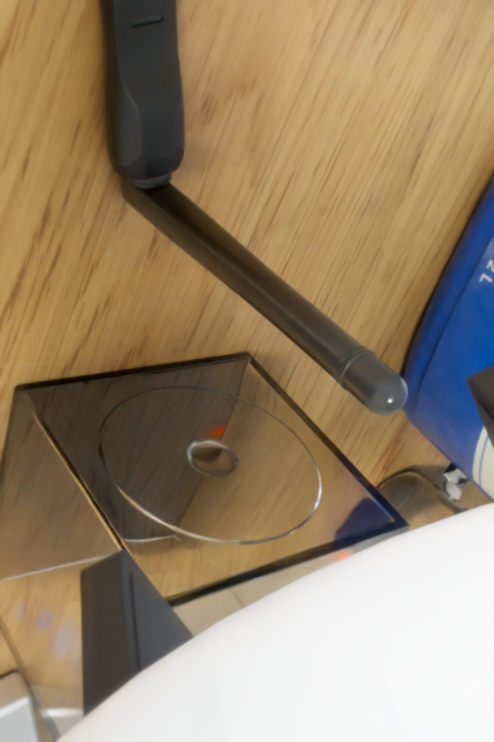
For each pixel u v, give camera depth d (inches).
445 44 9.29
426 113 9.79
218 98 8.03
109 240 8.32
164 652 2.91
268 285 6.51
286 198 9.34
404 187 10.36
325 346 6.00
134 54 6.93
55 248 8.02
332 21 8.24
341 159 9.46
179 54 7.52
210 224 7.20
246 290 6.63
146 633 2.83
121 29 6.75
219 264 6.86
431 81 9.51
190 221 7.23
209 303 9.66
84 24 6.87
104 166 7.78
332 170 9.48
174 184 8.36
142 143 7.27
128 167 7.42
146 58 7.00
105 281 8.61
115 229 8.28
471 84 9.92
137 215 8.33
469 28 9.35
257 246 9.54
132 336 9.29
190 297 9.43
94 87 7.25
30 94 6.97
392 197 10.35
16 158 7.24
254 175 8.88
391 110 9.43
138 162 7.37
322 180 9.49
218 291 9.63
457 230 11.54
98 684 2.57
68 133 7.37
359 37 8.55
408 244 11.11
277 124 8.63
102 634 2.73
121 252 8.50
